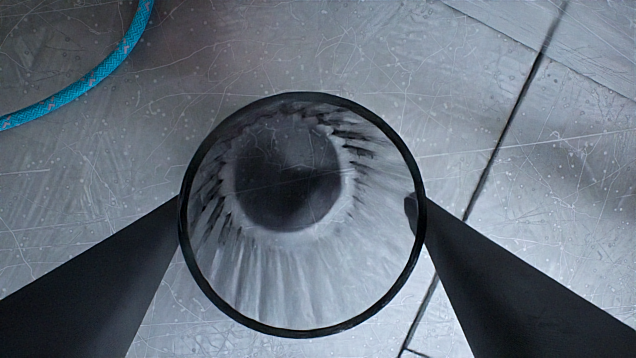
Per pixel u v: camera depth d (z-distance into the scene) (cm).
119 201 22.7
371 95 23.5
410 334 25.0
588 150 24.9
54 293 9.3
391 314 24.7
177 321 23.6
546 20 20.2
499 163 24.5
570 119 24.6
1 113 21.8
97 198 22.6
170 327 23.6
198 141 22.8
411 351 25.1
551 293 9.8
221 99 22.7
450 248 12.0
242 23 22.5
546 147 24.6
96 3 21.7
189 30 22.3
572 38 20.8
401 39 23.3
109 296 9.4
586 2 17.4
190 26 22.3
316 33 22.9
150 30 22.1
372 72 23.3
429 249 13.6
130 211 22.8
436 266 12.9
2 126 21.4
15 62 21.7
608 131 24.9
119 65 22.1
